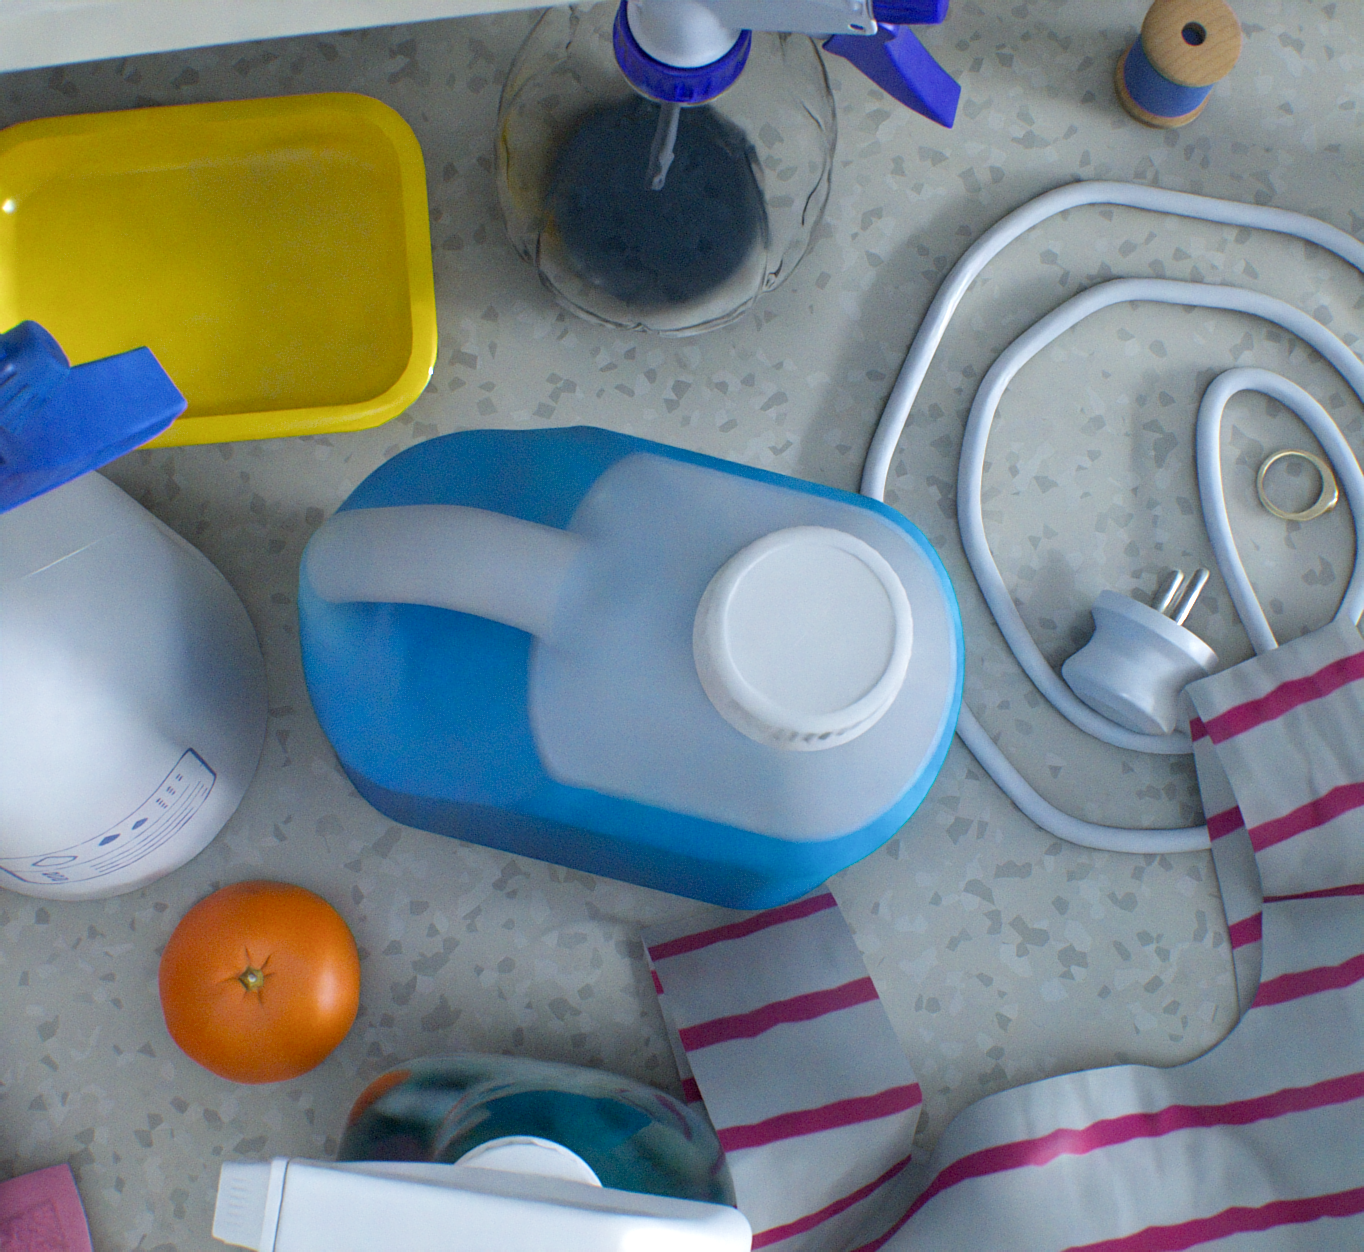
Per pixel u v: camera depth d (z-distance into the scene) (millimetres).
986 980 781
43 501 639
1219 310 813
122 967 768
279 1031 733
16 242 791
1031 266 811
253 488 789
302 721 781
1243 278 815
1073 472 803
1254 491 805
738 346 803
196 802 724
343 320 794
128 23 277
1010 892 785
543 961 775
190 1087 764
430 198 804
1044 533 800
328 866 775
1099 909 786
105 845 691
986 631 795
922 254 810
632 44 656
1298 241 817
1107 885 787
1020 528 800
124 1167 760
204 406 787
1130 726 778
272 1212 484
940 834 786
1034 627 796
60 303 790
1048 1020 780
